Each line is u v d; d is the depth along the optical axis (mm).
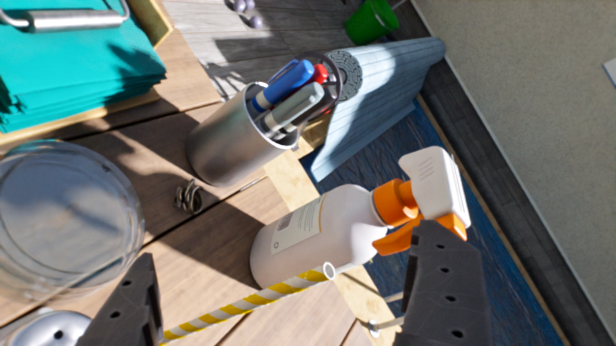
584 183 3601
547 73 3482
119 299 89
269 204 449
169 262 329
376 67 2037
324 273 141
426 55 3040
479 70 3701
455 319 80
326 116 2339
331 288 465
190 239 353
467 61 3722
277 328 381
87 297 273
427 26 3778
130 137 353
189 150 385
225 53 1874
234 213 405
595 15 3231
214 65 1774
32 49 275
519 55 3533
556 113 3539
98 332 80
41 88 268
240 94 355
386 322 1747
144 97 376
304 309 418
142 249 317
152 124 377
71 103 290
